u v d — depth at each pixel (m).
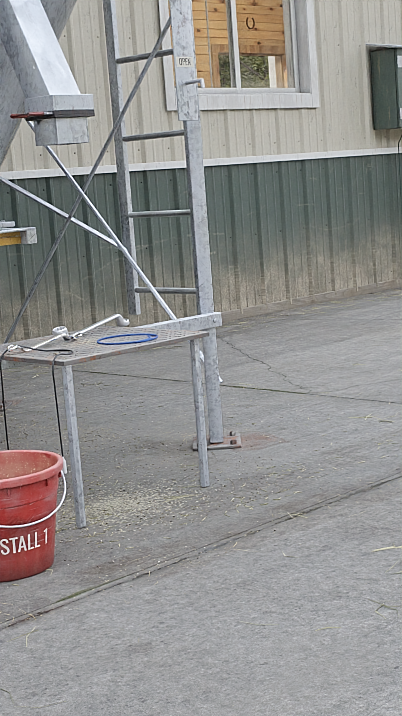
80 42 6.385
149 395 4.989
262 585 2.610
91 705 2.075
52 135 3.255
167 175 6.880
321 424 4.185
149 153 6.773
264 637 2.319
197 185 3.835
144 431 4.287
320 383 4.972
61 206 6.356
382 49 8.212
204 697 2.073
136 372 5.606
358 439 3.917
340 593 2.526
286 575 2.662
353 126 8.038
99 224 6.546
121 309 6.692
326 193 7.881
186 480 3.555
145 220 6.780
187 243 7.021
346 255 8.062
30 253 6.232
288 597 2.525
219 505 3.262
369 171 8.177
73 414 3.094
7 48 3.335
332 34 7.836
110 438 4.213
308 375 5.183
